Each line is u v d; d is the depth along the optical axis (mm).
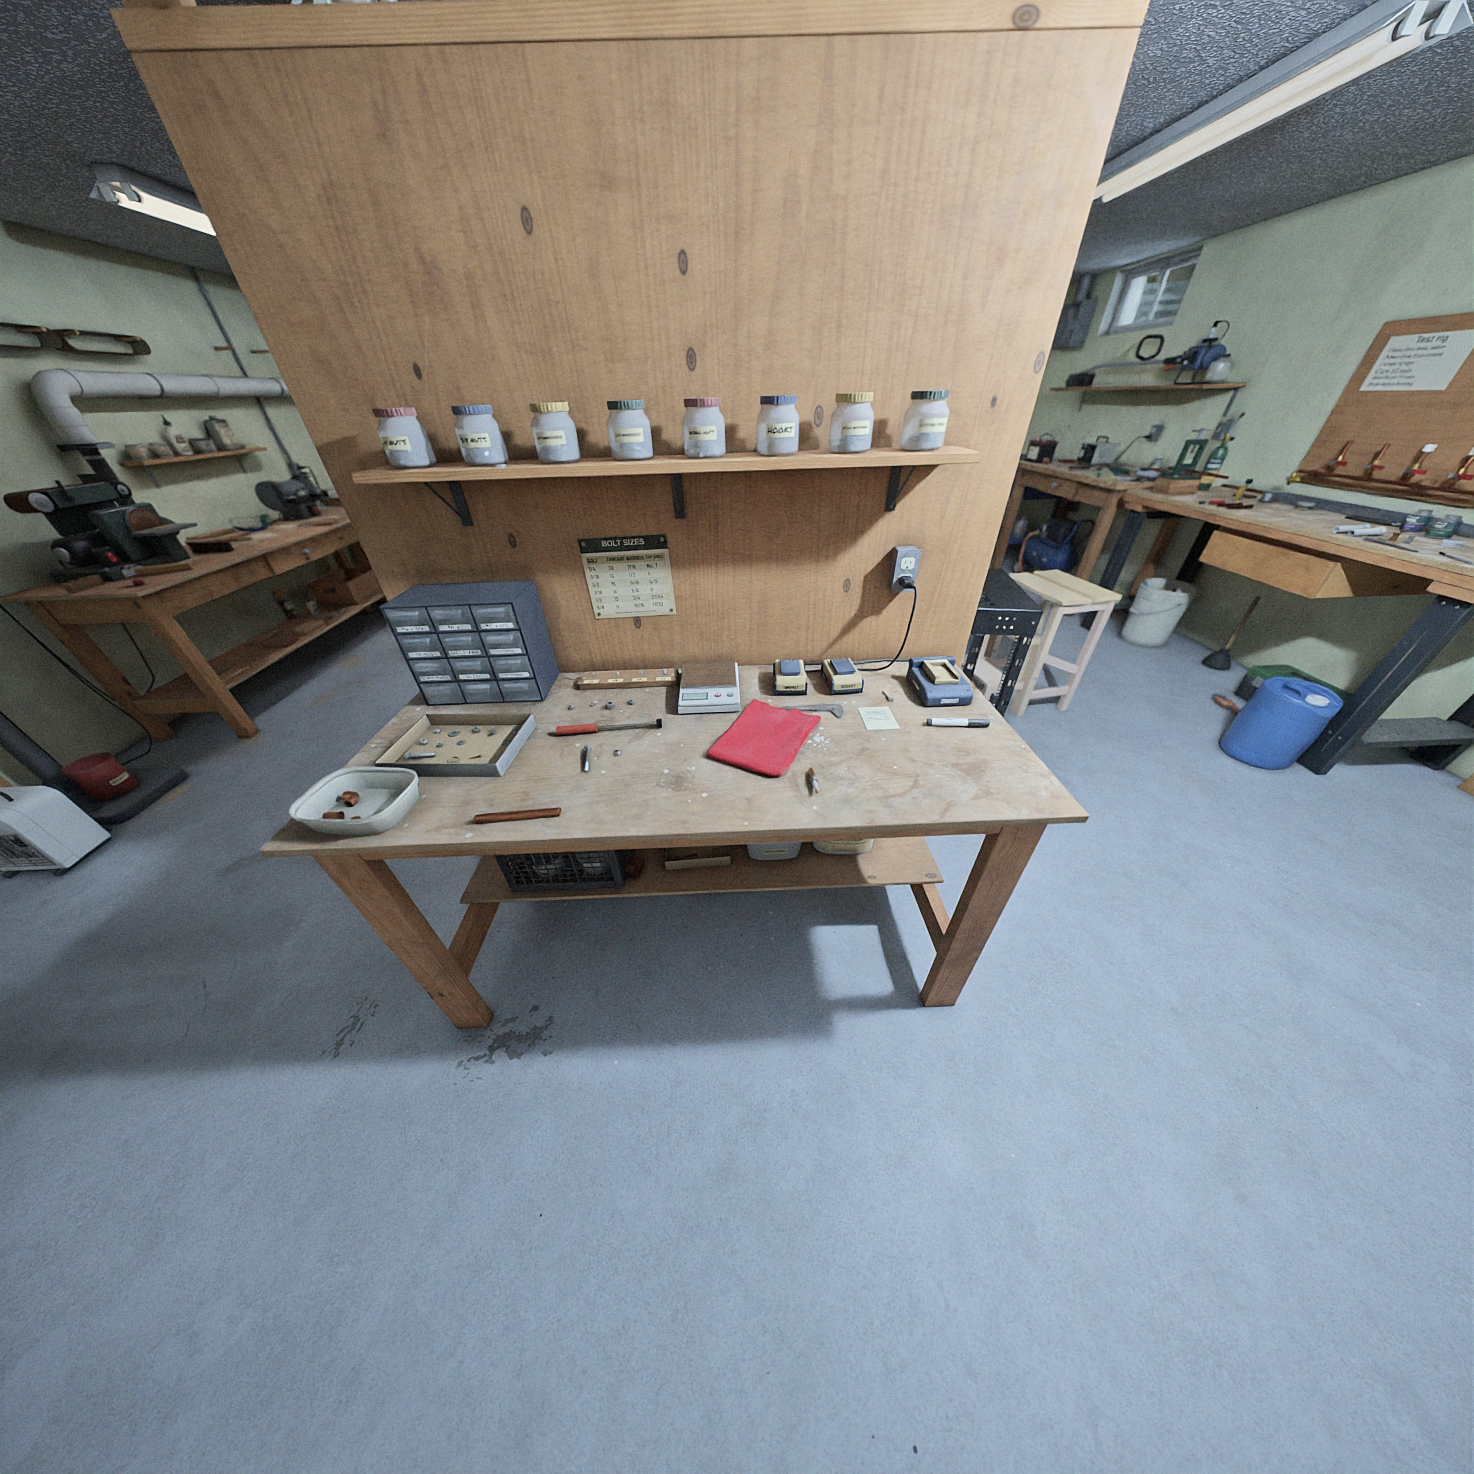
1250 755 2144
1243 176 2112
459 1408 835
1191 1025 1299
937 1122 1142
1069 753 2270
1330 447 2446
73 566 2245
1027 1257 962
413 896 1707
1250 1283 926
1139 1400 823
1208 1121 1130
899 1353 870
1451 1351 856
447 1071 1257
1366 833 1827
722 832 843
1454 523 1876
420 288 878
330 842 844
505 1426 819
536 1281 953
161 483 2720
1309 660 2587
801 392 988
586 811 891
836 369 967
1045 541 4062
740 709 1165
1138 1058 1239
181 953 1551
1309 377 2538
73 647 2229
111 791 2088
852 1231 998
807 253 867
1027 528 4940
